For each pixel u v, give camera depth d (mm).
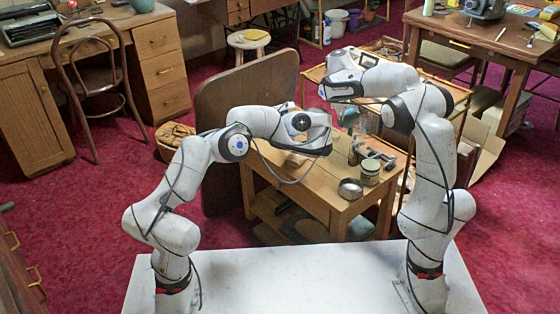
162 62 2786
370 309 1428
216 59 3840
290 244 2033
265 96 1983
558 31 2300
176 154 1310
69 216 2355
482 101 2743
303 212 2124
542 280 1965
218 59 3855
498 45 2205
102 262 2102
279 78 1973
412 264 1405
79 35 2406
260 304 1452
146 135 2832
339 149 1871
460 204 1273
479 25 2389
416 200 1251
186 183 1275
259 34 3119
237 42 3042
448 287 1423
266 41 3047
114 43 2544
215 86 1724
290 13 4186
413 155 2407
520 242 2141
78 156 2778
